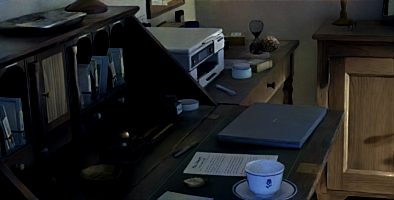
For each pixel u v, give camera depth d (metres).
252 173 1.515
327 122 2.056
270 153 1.821
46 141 1.838
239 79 2.622
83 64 2.060
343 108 3.118
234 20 3.580
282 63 2.962
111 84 2.211
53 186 1.485
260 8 3.523
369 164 3.161
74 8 2.136
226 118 2.125
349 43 3.034
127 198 1.575
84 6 2.132
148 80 2.307
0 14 1.997
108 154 1.742
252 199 1.513
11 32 1.853
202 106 2.259
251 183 1.530
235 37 3.224
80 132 1.982
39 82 1.790
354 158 3.174
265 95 2.809
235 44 3.232
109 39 2.300
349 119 3.133
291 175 1.672
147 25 2.941
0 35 1.837
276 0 3.489
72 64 1.933
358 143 3.150
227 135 1.901
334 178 3.217
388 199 3.385
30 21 2.011
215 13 3.600
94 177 1.689
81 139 1.983
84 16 1.996
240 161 1.772
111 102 2.204
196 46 2.397
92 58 2.199
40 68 1.791
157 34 2.607
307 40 3.497
